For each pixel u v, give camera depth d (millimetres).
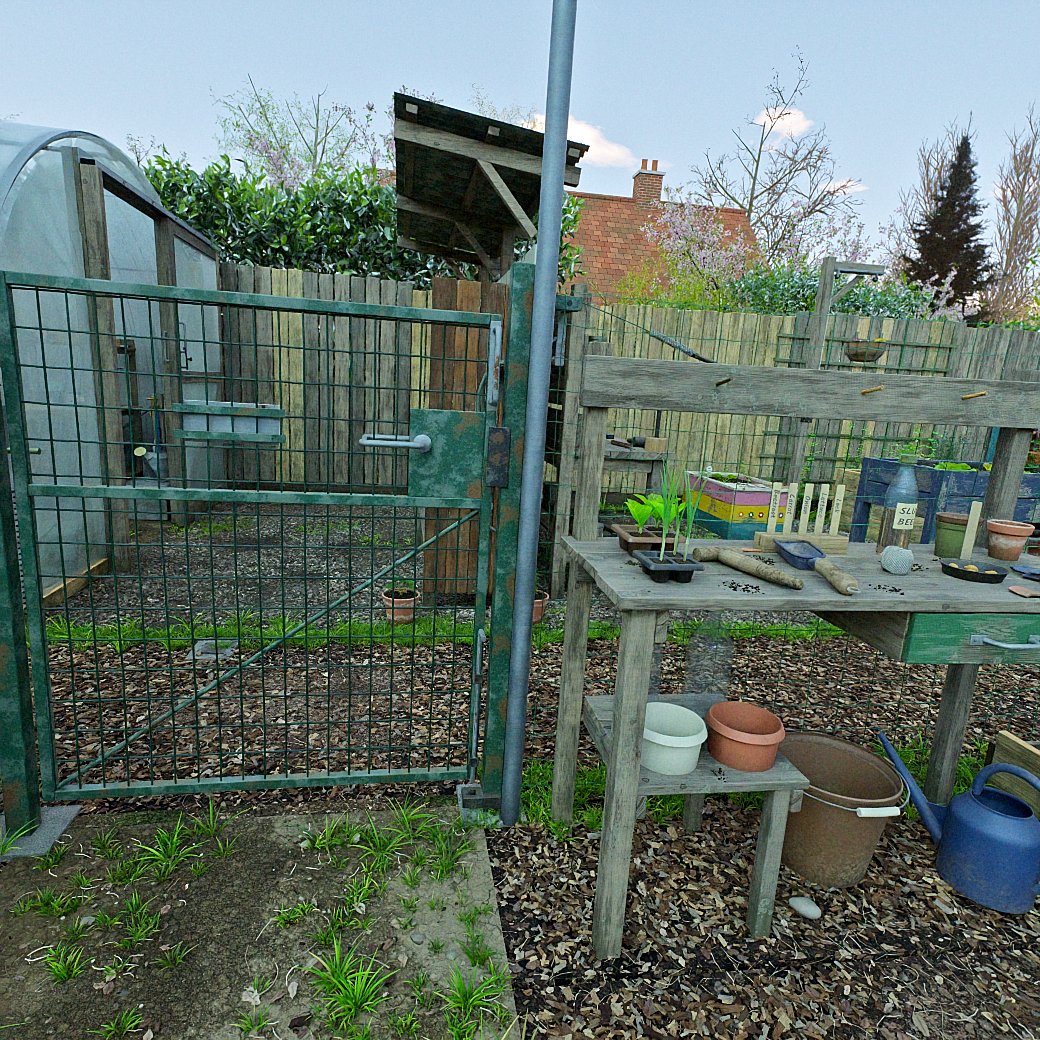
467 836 1644
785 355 6201
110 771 1825
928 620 1259
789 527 1562
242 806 1710
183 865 1513
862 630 1390
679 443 6223
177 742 1971
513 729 1635
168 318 4214
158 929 1340
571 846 1642
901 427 6554
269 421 1484
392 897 1443
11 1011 1169
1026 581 1428
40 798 1704
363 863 1538
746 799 1864
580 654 1610
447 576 3157
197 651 2598
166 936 1322
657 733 1304
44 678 1516
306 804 1731
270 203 5740
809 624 3358
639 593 1172
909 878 1612
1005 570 1421
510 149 2823
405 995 1226
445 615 3125
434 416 1527
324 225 5887
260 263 6042
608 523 4081
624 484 6224
